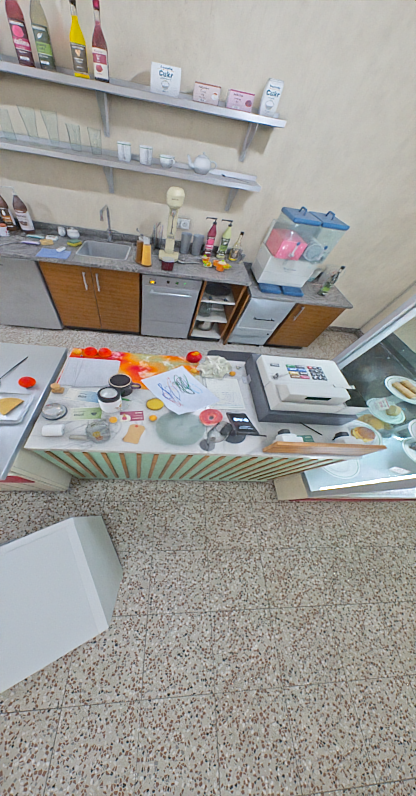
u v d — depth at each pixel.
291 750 0.953
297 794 0.891
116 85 1.221
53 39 1.221
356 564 1.413
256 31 1.201
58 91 1.371
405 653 1.185
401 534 1.560
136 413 0.931
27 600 0.642
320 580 1.337
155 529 1.394
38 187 1.774
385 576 1.392
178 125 1.491
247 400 1.053
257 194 1.814
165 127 1.499
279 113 1.447
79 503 1.431
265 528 1.476
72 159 1.476
